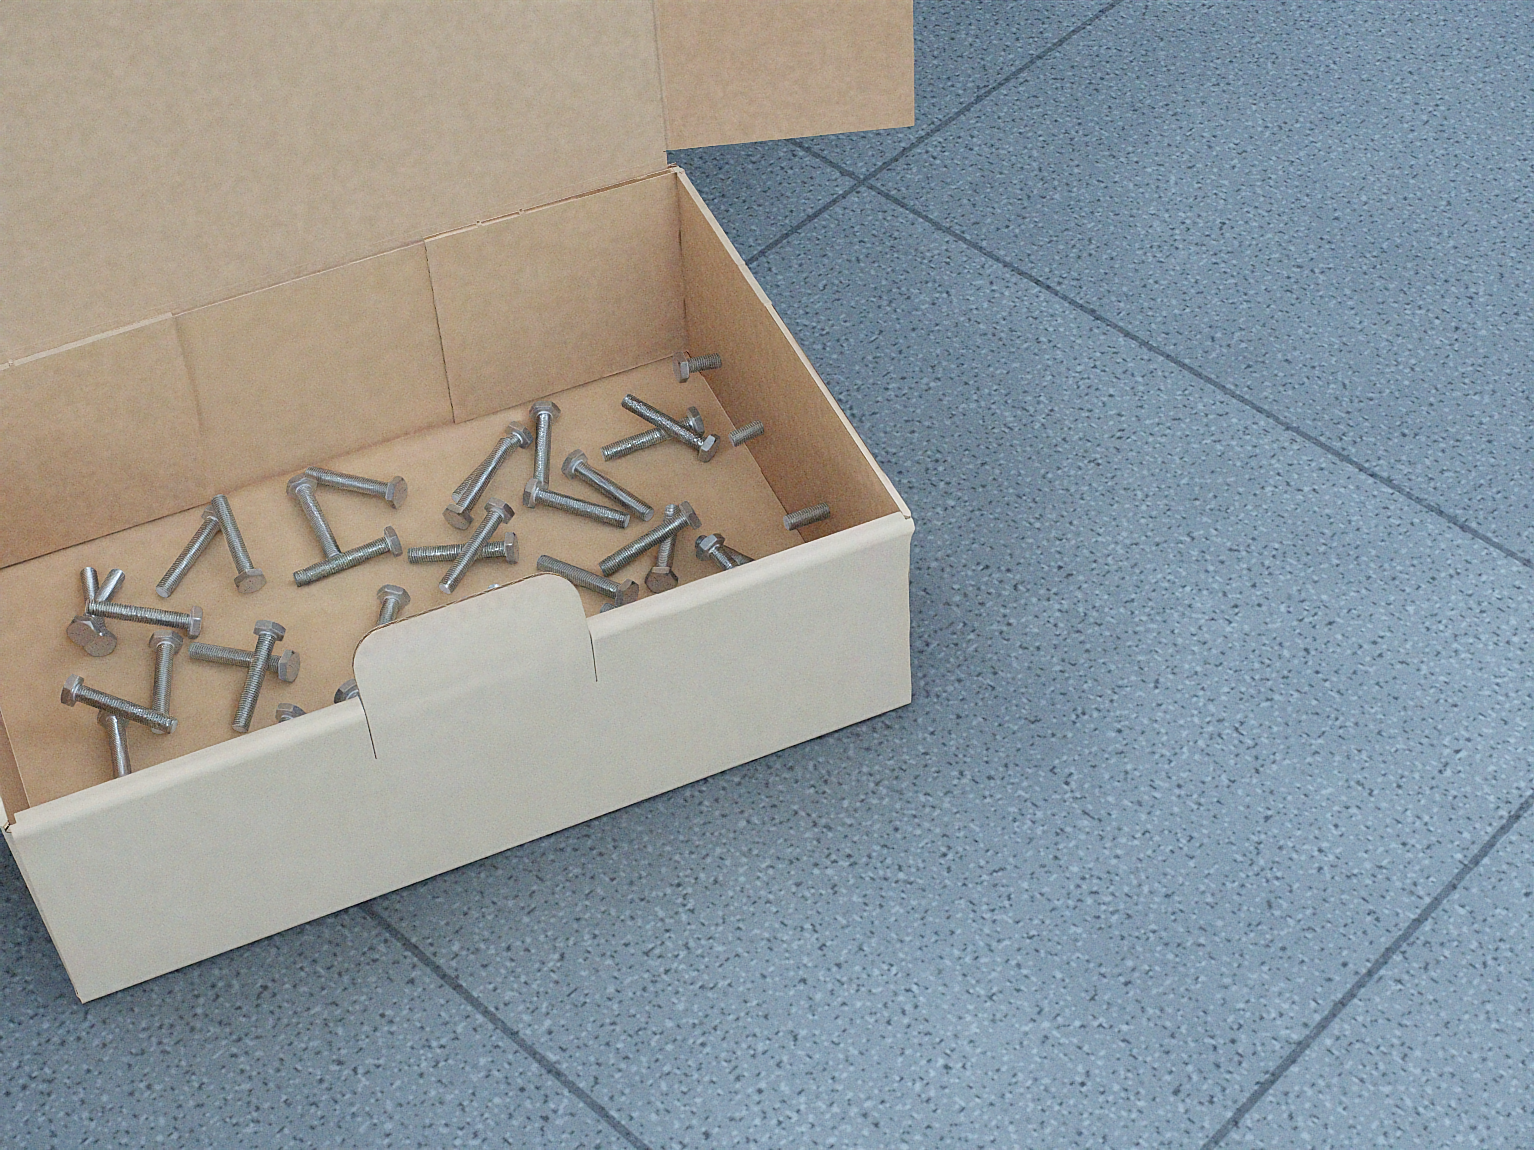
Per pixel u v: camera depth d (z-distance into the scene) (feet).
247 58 2.847
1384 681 3.016
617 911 2.822
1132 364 3.393
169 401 3.104
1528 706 2.985
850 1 3.038
